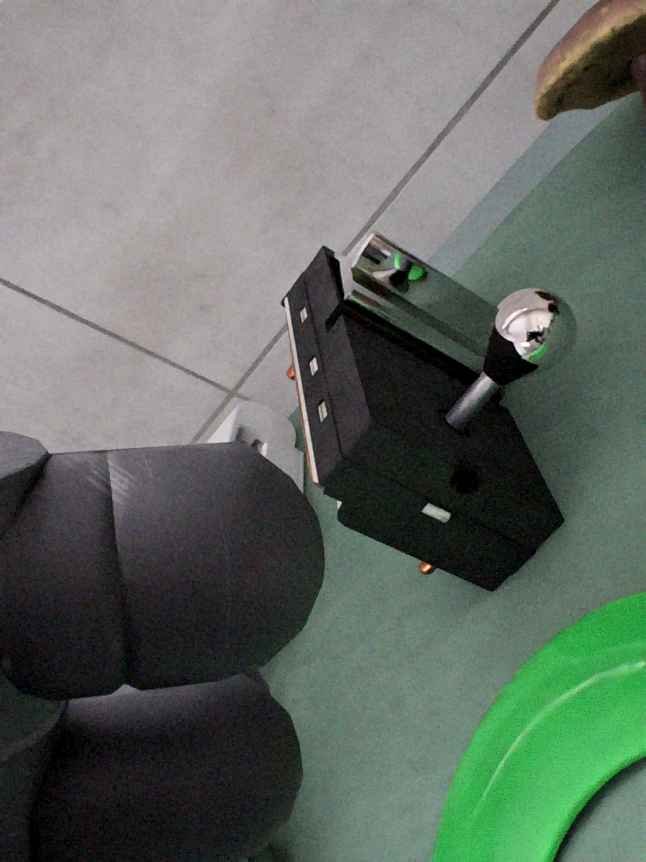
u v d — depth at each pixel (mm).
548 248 244
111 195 354
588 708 154
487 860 158
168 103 327
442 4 304
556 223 245
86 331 401
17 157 340
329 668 251
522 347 176
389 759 210
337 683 244
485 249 274
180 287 386
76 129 333
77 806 55
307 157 345
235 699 61
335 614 260
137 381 423
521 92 328
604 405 197
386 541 187
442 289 228
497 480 185
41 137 334
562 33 312
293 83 323
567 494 195
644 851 140
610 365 201
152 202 357
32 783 55
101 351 410
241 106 329
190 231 367
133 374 420
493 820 161
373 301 216
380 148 343
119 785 56
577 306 221
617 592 171
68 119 330
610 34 174
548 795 155
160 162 344
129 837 56
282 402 435
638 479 178
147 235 367
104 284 384
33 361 412
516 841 156
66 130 333
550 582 188
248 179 351
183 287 386
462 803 168
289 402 435
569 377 212
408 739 207
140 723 59
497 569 196
